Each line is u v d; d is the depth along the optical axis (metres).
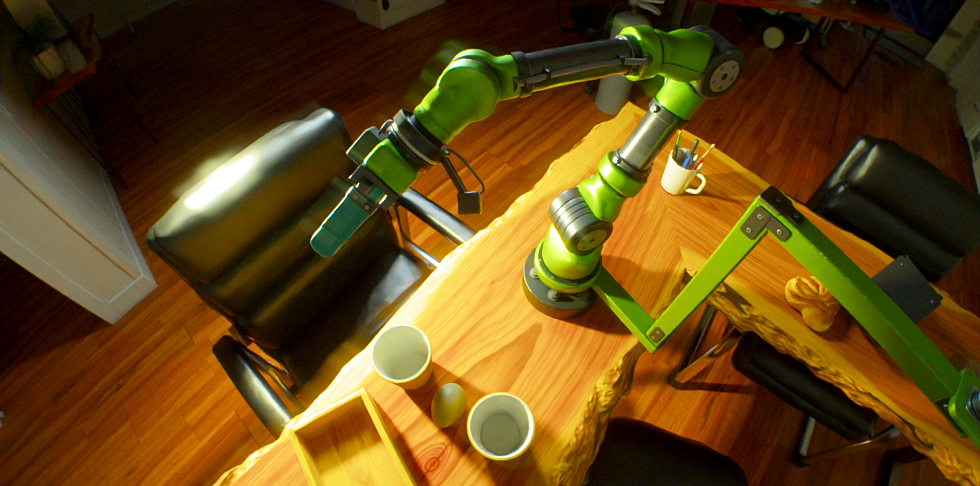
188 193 0.685
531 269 0.793
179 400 1.311
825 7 2.121
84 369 1.322
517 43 2.896
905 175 0.878
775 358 1.028
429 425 0.658
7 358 1.284
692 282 0.512
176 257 0.662
